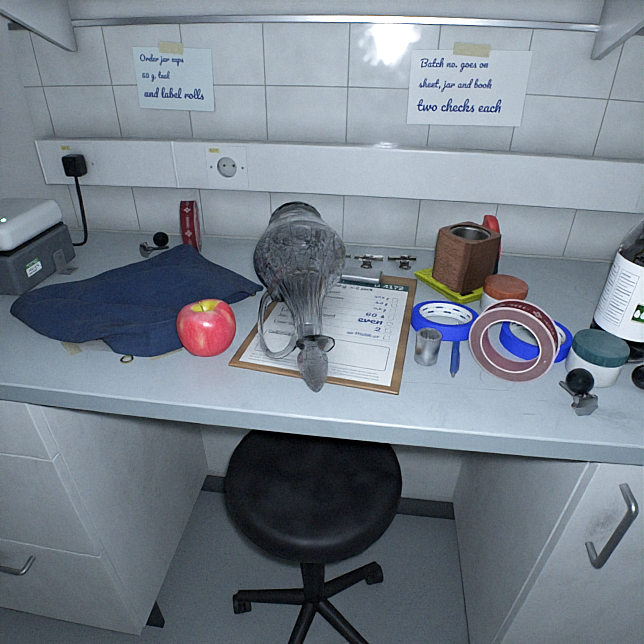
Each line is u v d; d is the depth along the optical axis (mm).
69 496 716
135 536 945
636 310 557
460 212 880
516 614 740
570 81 735
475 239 758
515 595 749
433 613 1155
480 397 548
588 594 681
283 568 1258
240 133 853
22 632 1088
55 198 973
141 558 978
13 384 558
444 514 1383
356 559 1283
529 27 701
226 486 803
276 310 706
